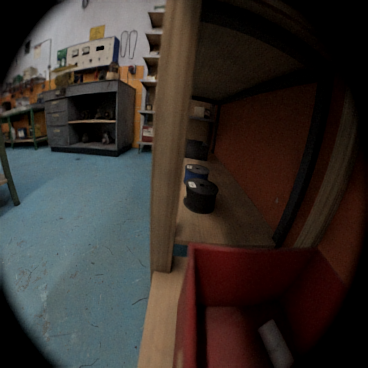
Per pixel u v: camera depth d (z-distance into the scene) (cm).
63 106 140.3
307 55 20.4
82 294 35.1
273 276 20.1
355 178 18.9
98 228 63.6
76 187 93.0
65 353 19.0
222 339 18.8
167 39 14.6
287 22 16.9
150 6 137.6
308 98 35.3
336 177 21.5
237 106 111.5
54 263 40.2
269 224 59.4
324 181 25.5
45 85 177.8
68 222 61.4
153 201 24.1
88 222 65.4
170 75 16.7
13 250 35.2
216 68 59.7
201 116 175.4
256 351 16.0
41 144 211.6
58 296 31.0
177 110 18.5
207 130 209.8
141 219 76.1
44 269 36.3
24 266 32.8
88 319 29.3
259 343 17.1
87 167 129.8
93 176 113.6
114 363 21.7
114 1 130.2
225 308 24.3
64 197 79.0
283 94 50.4
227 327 20.8
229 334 19.5
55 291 31.9
